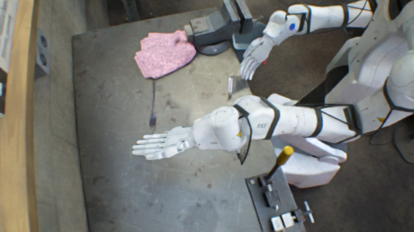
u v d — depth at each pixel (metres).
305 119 0.595
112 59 1.005
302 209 1.649
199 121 0.580
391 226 1.609
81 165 0.828
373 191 1.710
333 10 0.847
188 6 2.354
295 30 0.858
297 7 0.861
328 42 2.250
